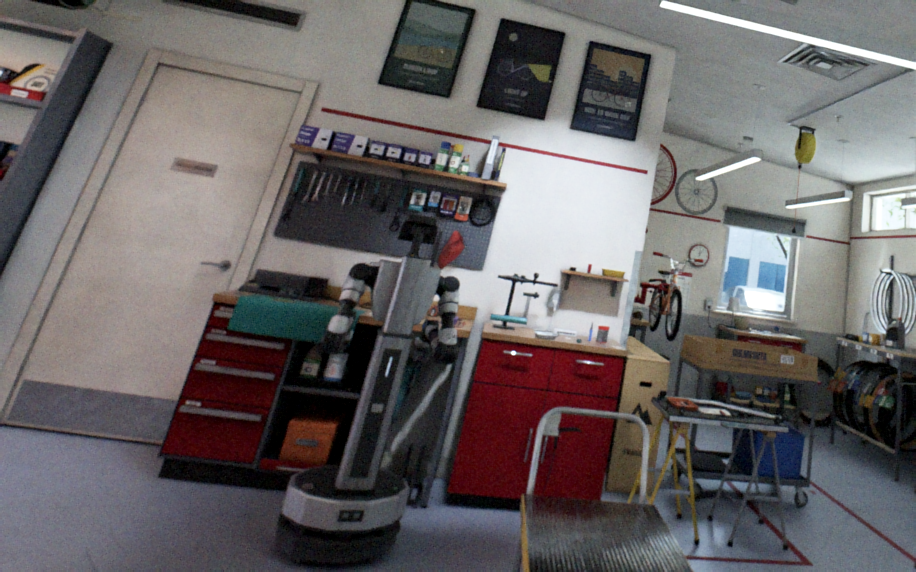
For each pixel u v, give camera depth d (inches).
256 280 157.12
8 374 140.05
